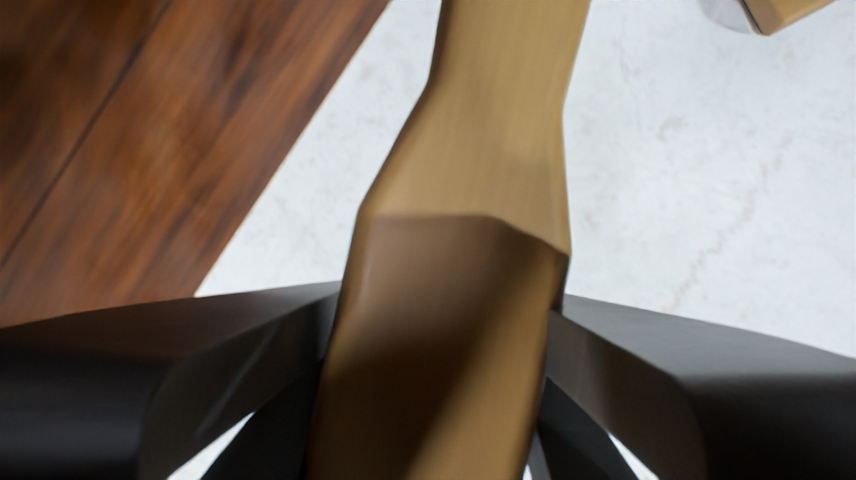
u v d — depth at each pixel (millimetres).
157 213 246
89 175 250
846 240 214
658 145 222
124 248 248
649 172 222
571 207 225
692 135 220
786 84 217
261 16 241
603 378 62
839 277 214
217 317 65
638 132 223
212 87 243
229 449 84
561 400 93
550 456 84
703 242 220
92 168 250
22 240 253
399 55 233
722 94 219
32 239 253
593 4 225
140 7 247
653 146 222
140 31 247
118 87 248
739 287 218
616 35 224
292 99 239
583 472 82
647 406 51
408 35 233
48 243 252
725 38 219
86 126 250
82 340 50
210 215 243
